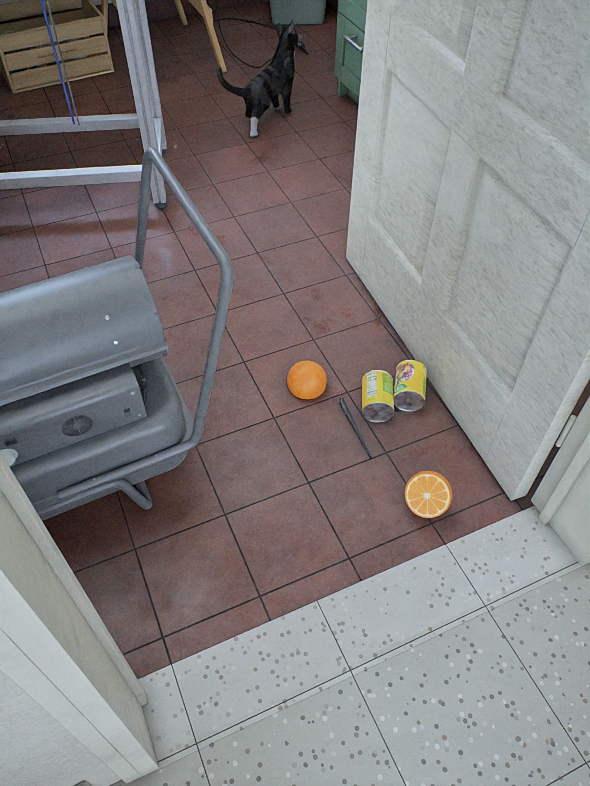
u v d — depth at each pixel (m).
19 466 1.180
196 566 1.341
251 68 2.766
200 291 1.873
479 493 1.456
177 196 1.144
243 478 1.476
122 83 2.672
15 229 2.050
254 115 2.363
